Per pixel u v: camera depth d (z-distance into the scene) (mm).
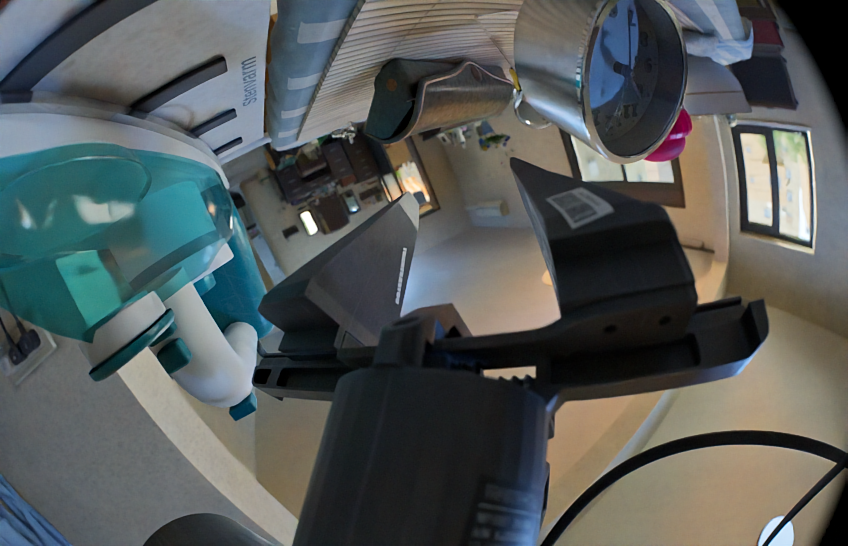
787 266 803
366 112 267
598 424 1625
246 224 6484
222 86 121
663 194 2450
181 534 79
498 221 5935
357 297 111
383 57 137
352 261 109
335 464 57
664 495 955
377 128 181
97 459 417
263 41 98
